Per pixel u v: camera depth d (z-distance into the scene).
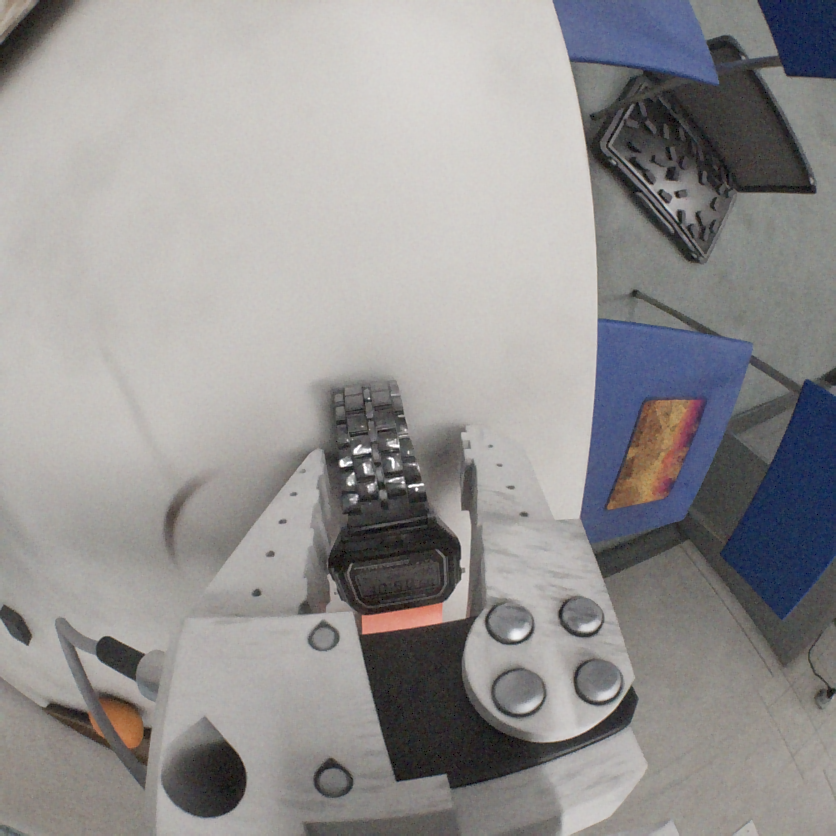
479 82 0.070
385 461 0.084
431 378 0.111
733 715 0.657
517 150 0.081
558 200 0.089
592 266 0.100
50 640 0.165
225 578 0.061
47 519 0.113
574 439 0.131
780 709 0.564
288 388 0.106
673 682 0.870
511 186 0.086
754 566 0.485
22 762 0.173
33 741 0.228
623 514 0.622
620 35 0.233
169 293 0.086
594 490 0.572
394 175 0.082
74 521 0.116
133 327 0.088
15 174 0.052
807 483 0.385
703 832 0.354
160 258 0.081
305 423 0.112
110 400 0.096
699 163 0.661
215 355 0.097
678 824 0.427
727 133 0.539
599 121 0.649
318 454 0.103
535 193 0.088
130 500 0.115
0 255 0.062
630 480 0.575
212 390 0.102
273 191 0.079
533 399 0.120
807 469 0.386
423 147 0.079
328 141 0.075
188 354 0.095
